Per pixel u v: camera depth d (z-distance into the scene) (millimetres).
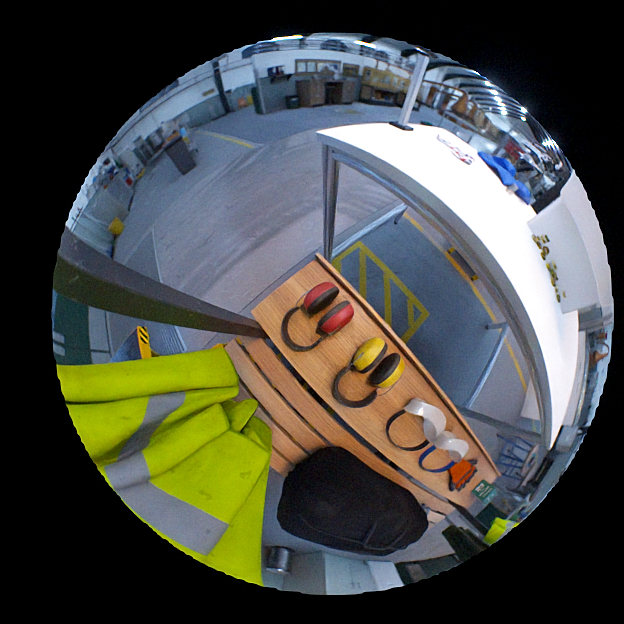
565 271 130
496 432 781
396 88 1775
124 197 917
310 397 437
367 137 211
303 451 398
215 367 207
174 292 141
